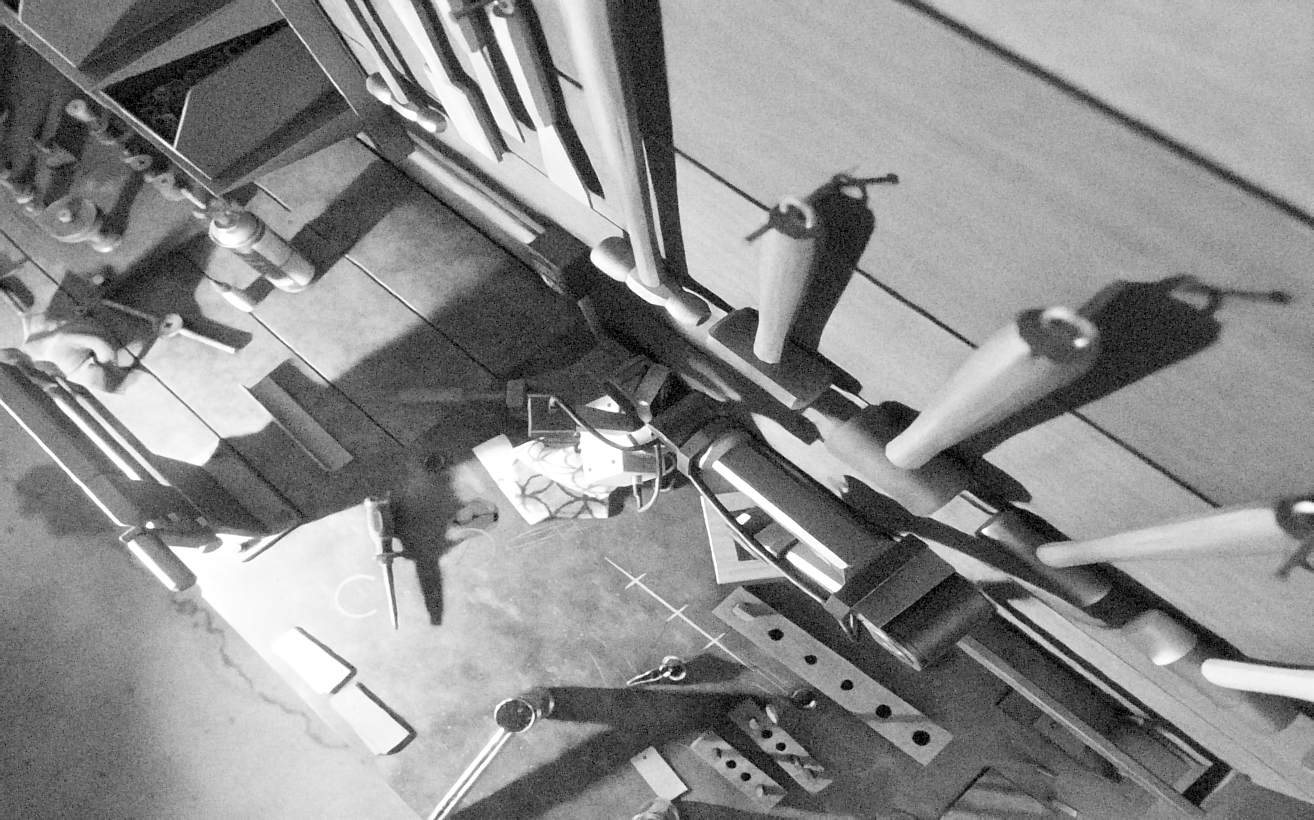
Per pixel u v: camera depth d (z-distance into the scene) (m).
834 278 0.494
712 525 1.015
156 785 1.803
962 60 0.278
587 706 0.971
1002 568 0.781
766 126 0.401
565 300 1.145
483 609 1.015
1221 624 0.531
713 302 0.703
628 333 1.075
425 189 1.387
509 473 1.048
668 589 1.008
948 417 0.438
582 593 1.013
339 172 1.237
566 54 0.490
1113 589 0.616
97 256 1.203
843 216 0.423
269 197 1.231
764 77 0.367
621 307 0.972
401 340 1.142
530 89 0.528
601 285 0.947
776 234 0.417
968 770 0.924
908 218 0.383
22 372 0.901
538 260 0.858
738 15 0.343
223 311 1.174
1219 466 0.378
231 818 1.772
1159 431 0.388
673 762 0.946
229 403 1.128
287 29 0.793
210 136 0.830
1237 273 0.273
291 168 1.245
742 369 0.652
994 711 0.942
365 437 1.100
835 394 0.684
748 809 0.926
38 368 0.959
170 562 0.769
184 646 1.895
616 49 0.395
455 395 1.061
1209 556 0.398
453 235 1.190
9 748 1.848
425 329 1.145
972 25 0.263
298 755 1.804
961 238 0.367
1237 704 0.545
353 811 1.761
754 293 0.613
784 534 0.831
